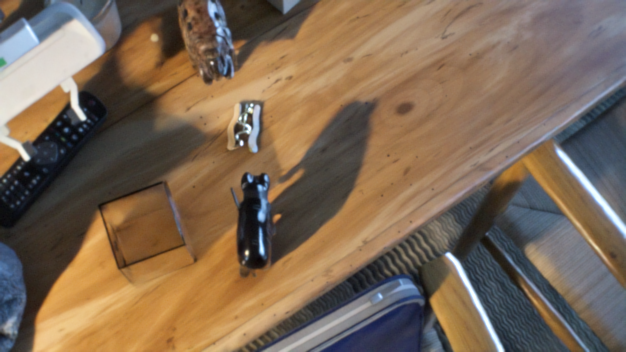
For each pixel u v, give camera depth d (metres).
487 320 0.973
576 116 1.004
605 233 1.007
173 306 0.915
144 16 1.044
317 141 0.983
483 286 1.694
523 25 1.039
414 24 1.038
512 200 1.233
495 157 0.979
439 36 1.032
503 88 1.007
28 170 0.946
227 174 0.969
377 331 0.959
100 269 0.929
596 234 1.007
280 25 1.037
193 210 0.954
